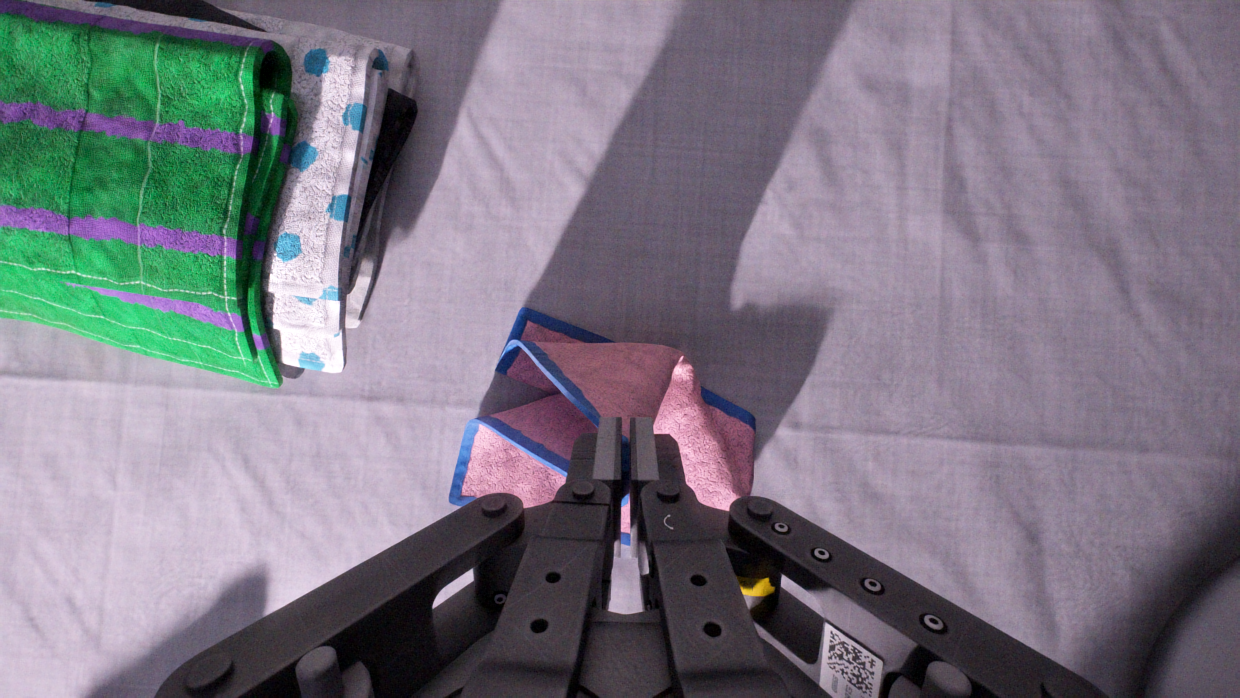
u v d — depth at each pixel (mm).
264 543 284
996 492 281
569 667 61
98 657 282
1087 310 284
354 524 284
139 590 283
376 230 285
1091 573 279
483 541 92
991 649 69
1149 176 287
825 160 289
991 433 282
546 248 288
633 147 290
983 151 288
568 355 226
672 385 278
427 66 293
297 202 241
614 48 292
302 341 260
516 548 98
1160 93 289
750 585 97
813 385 284
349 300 284
